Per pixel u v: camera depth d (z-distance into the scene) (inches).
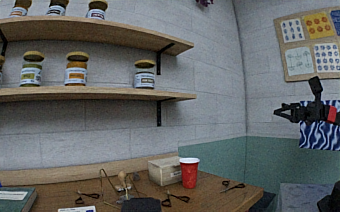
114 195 20.74
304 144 31.28
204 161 44.71
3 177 15.64
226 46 50.79
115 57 29.16
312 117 11.86
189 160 25.85
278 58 45.23
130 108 31.70
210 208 17.42
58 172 22.67
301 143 31.95
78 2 22.64
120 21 28.93
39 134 21.18
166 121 36.92
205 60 44.30
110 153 29.39
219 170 49.06
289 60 41.62
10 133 17.53
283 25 40.45
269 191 49.97
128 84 31.21
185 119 40.23
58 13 17.09
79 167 25.10
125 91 23.76
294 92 42.28
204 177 28.25
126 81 30.92
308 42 34.83
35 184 19.78
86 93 20.69
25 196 13.11
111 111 29.37
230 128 51.86
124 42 28.25
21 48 17.35
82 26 19.79
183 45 31.36
